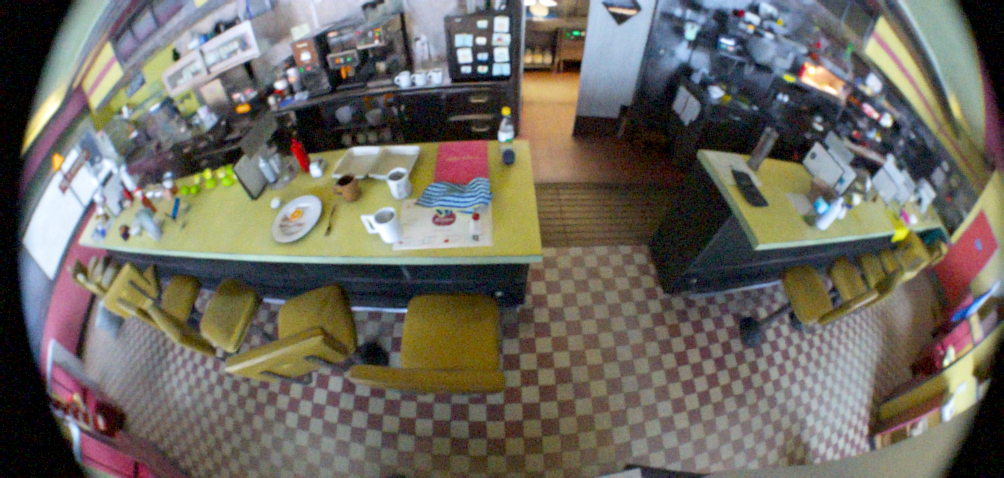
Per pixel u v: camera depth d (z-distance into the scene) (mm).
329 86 1957
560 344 1691
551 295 1906
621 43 2279
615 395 1480
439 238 1018
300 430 1211
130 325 1222
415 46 2128
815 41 1660
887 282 847
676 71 2420
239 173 1010
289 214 1066
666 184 2662
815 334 1578
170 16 892
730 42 1773
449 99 2059
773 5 1645
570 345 1686
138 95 1510
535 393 1499
